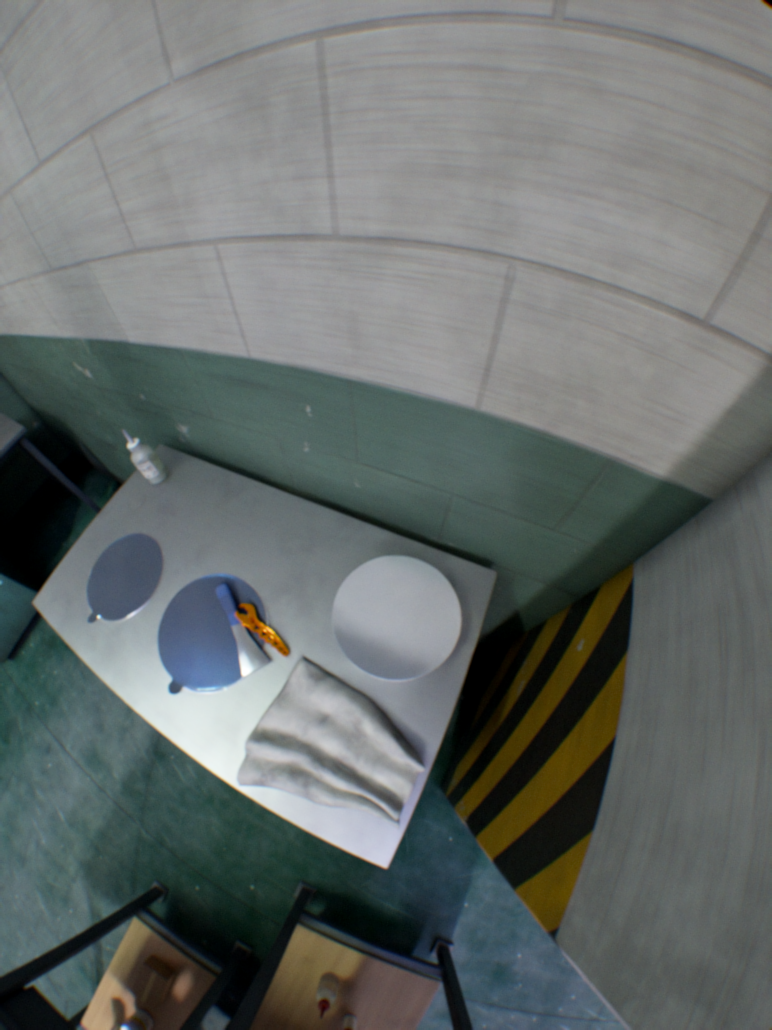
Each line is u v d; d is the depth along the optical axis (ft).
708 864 0.480
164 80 0.593
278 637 1.997
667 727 0.942
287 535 2.421
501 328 1.065
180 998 1.599
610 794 1.043
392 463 1.985
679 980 0.298
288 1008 1.681
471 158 0.658
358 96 0.592
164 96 0.645
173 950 1.951
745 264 0.517
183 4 0.366
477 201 0.754
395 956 2.096
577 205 0.647
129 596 2.154
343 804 1.411
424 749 1.649
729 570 0.933
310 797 1.453
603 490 1.421
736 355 0.704
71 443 5.893
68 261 1.508
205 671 1.886
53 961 1.023
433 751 1.641
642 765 0.965
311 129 0.704
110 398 3.004
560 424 1.269
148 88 0.617
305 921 2.325
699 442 0.990
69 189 1.042
